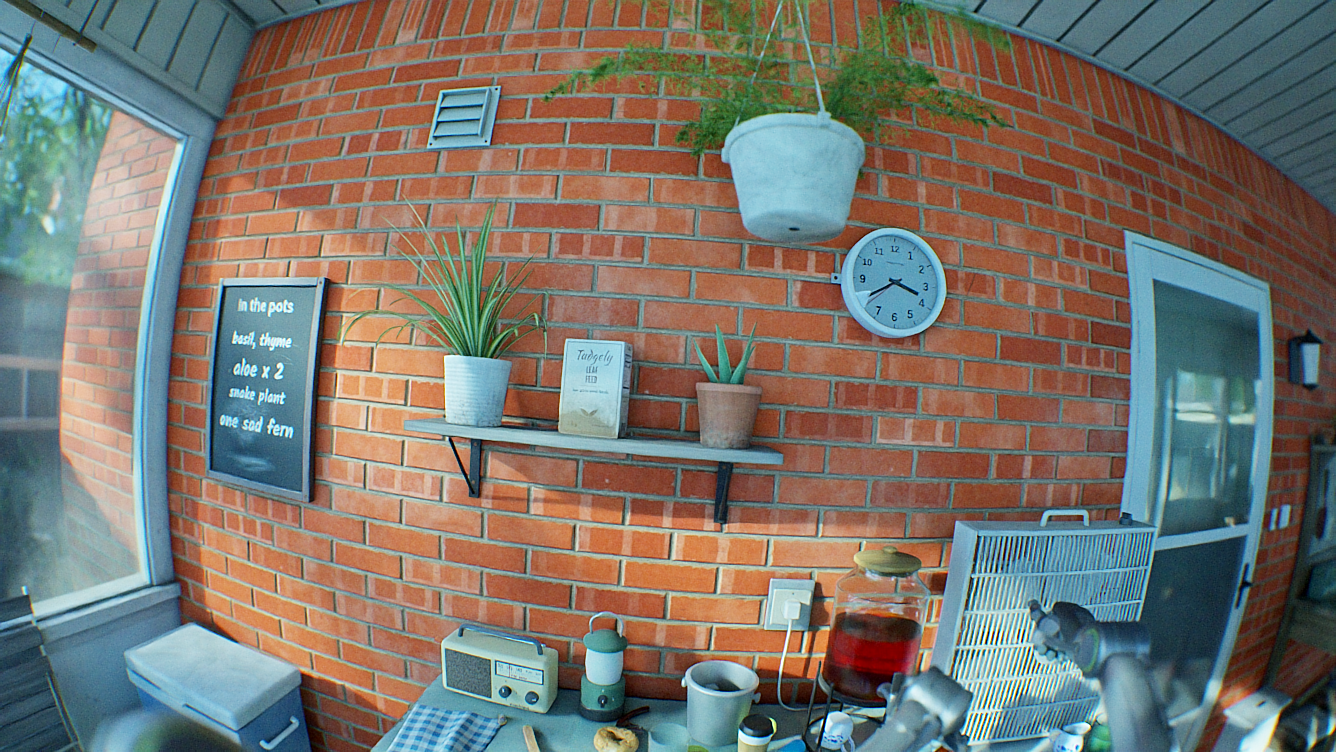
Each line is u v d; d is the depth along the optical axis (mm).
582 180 1162
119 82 787
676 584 1115
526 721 949
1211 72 867
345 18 1223
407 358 1162
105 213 1253
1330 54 409
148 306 1109
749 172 733
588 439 957
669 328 1140
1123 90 1111
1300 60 537
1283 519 1001
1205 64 854
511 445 1143
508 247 1162
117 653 866
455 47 1195
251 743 821
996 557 870
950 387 1110
